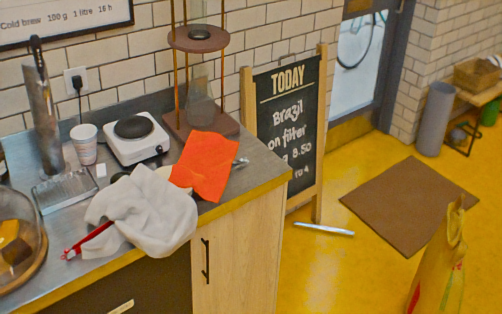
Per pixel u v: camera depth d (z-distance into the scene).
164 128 1.783
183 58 1.888
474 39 3.616
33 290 1.134
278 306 2.300
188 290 1.523
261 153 1.672
